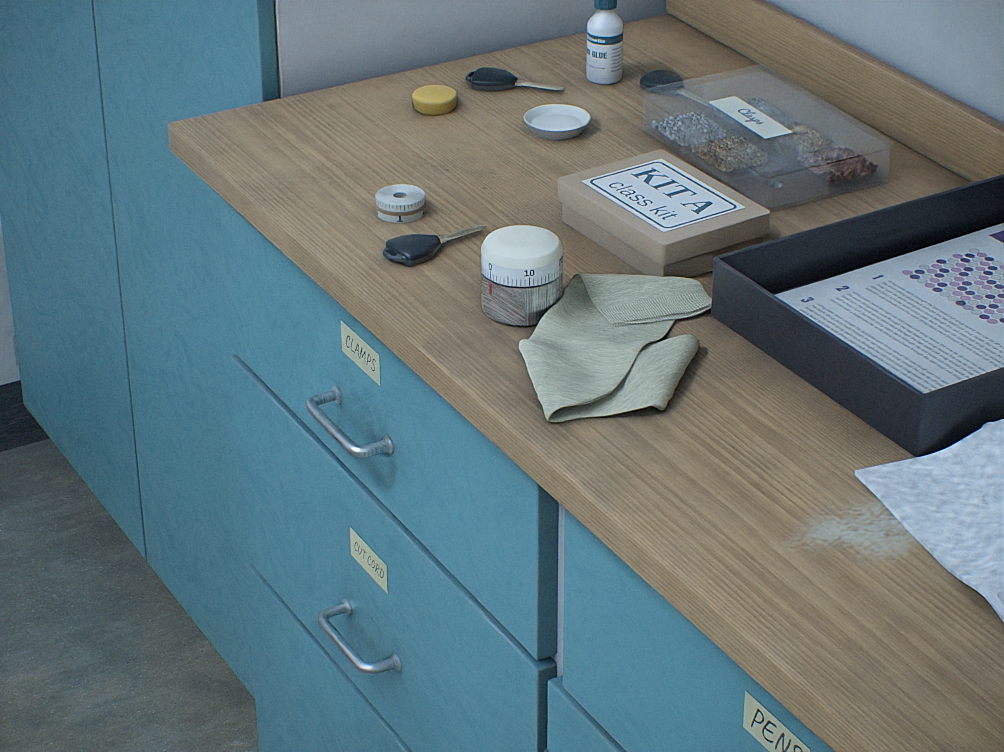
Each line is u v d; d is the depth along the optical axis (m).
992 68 1.924
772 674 1.385
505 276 1.722
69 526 3.109
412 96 2.104
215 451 2.526
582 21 2.290
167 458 2.686
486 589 1.808
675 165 1.905
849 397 1.625
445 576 1.875
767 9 2.161
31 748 2.699
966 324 1.716
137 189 2.534
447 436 1.800
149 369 2.660
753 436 1.603
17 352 3.162
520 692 1.801
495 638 1.817
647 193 1.857
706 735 1.550
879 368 1.586
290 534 2.174
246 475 2.243
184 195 2.404
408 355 1.741
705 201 1.843
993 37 1.913
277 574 2.236
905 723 1.325
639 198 1.848
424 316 1.759
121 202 2.595
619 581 1.605
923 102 1.990
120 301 2.694
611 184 1.872
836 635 1.399
